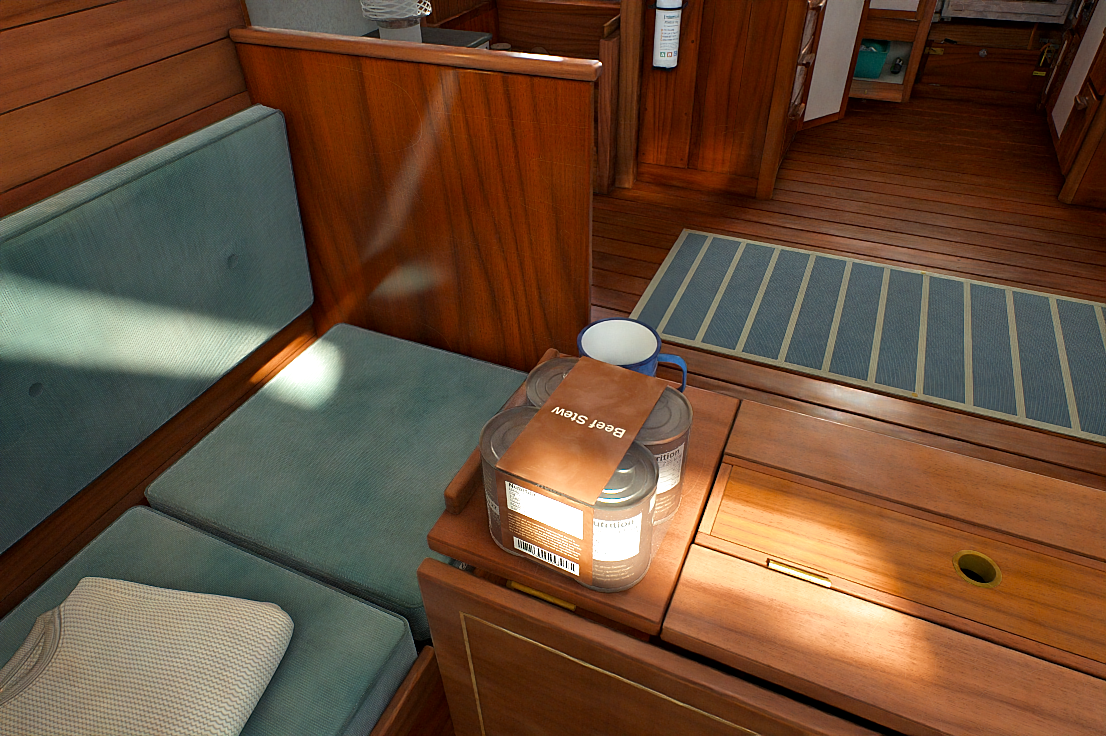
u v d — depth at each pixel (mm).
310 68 1142
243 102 1231
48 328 930
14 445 940
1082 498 673
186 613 882
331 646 895
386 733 868
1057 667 544
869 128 3394
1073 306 2184
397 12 1287
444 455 1158
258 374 1423
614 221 2714
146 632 866
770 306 2228
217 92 1178
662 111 2774
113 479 1171
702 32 2557
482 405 1250
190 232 1095
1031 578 606
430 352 1373
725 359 2029
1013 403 1847
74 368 986
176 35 1086
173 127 1118
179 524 1064
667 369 2002
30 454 967
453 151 1119
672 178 2924
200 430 1319
